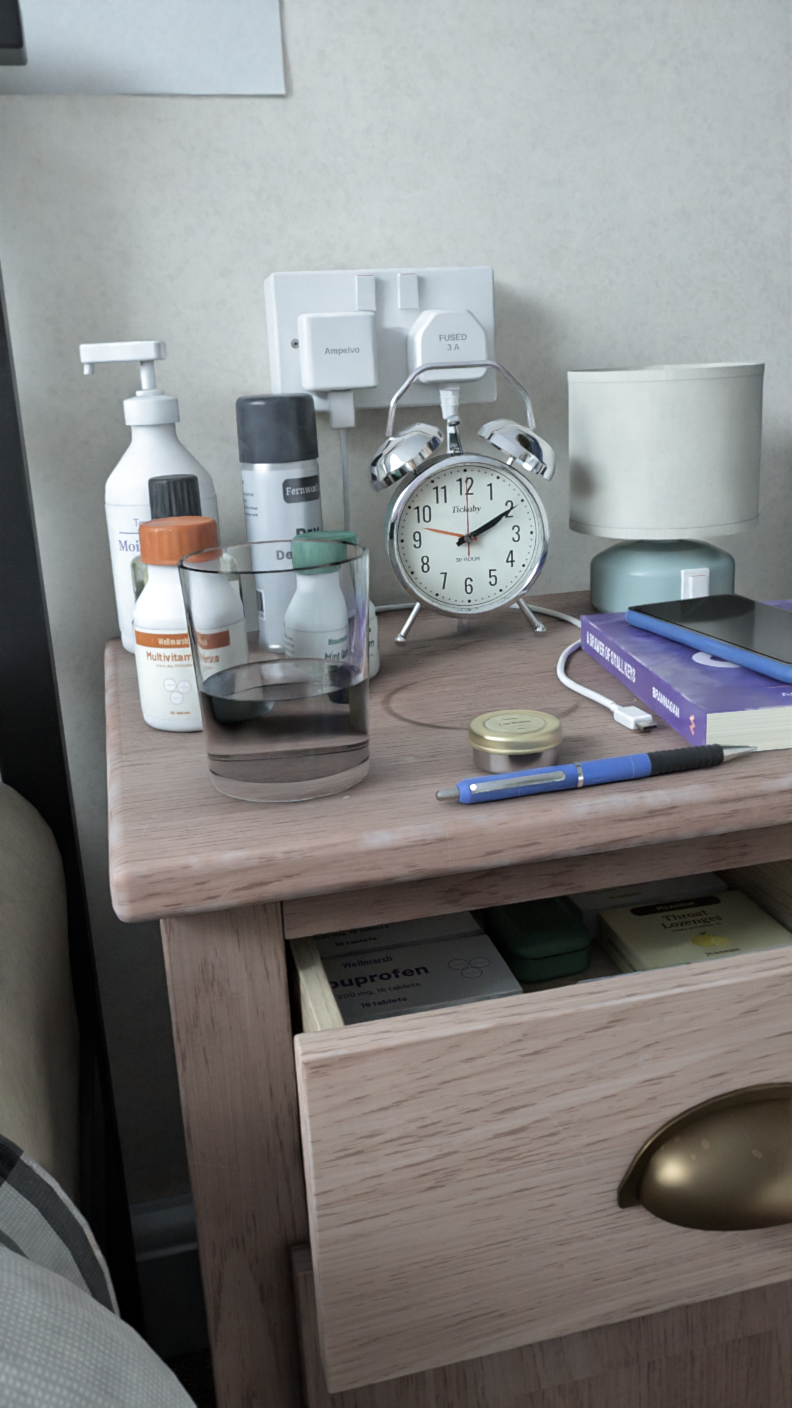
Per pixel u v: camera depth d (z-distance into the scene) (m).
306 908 0.474
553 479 0.850
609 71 0.784
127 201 0.733
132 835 0.449
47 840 0.711
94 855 0.839
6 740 0.739
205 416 0.778
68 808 0.761
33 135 0.711
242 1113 0.491
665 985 0.413
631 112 0.795
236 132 0.738
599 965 0.656
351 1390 0.519
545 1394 0.550
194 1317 0.946
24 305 0.734
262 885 0.434
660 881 0.709
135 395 0.764
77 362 0.750
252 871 0.431
